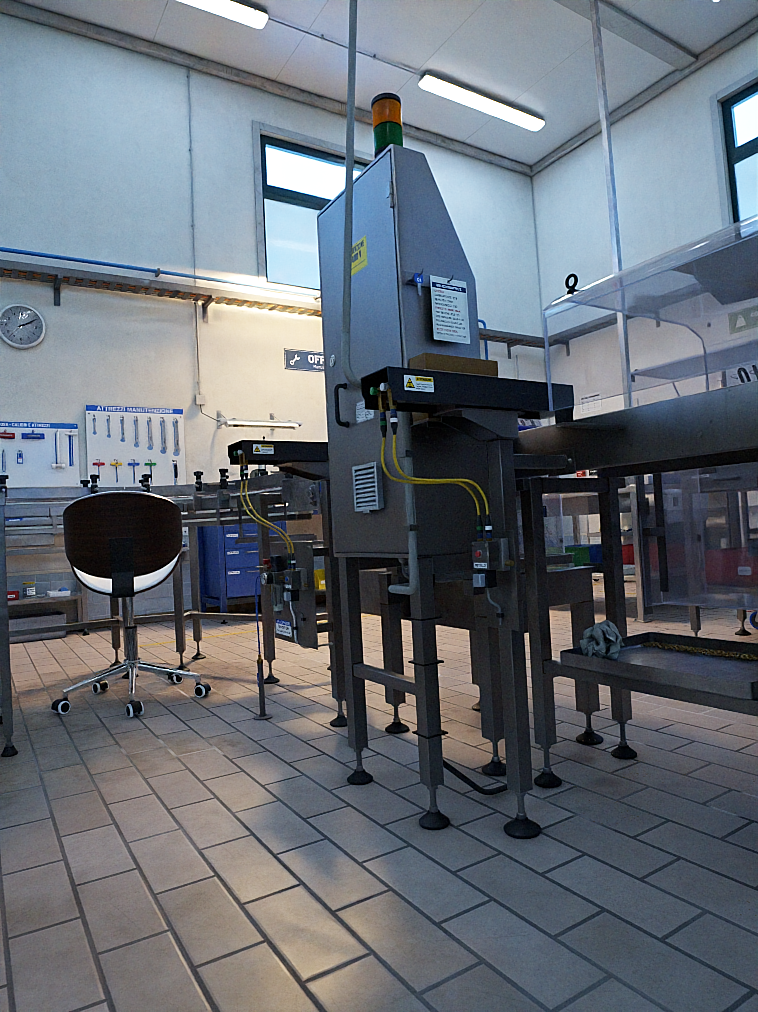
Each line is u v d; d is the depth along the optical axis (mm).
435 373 1287
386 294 1519
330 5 5290
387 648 2157
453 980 942
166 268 5598
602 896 1133
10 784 1823
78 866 1337
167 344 5566
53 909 1176
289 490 2882
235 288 5919
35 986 963
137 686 3014
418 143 7136
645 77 6370
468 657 3284
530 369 7820
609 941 1007
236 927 1102
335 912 1134
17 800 1704
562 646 3424
